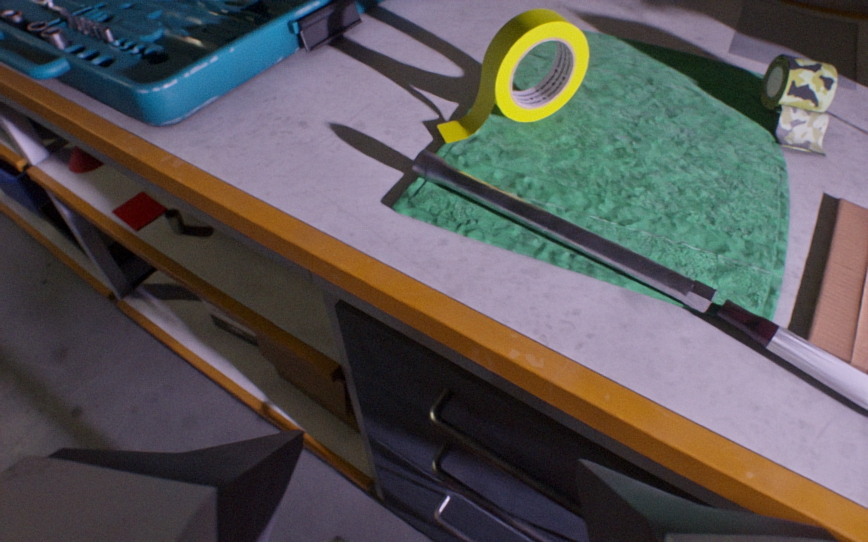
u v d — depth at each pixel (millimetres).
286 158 480
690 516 103
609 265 383
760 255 396
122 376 1341
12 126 972
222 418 1270
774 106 507
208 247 880
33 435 1224
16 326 1437
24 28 599
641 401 322
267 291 819
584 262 392
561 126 506
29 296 1510
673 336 353
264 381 1213
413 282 384
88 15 630
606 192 443
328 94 550
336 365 733
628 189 446
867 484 284
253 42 546
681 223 419
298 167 471
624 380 332
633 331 356
